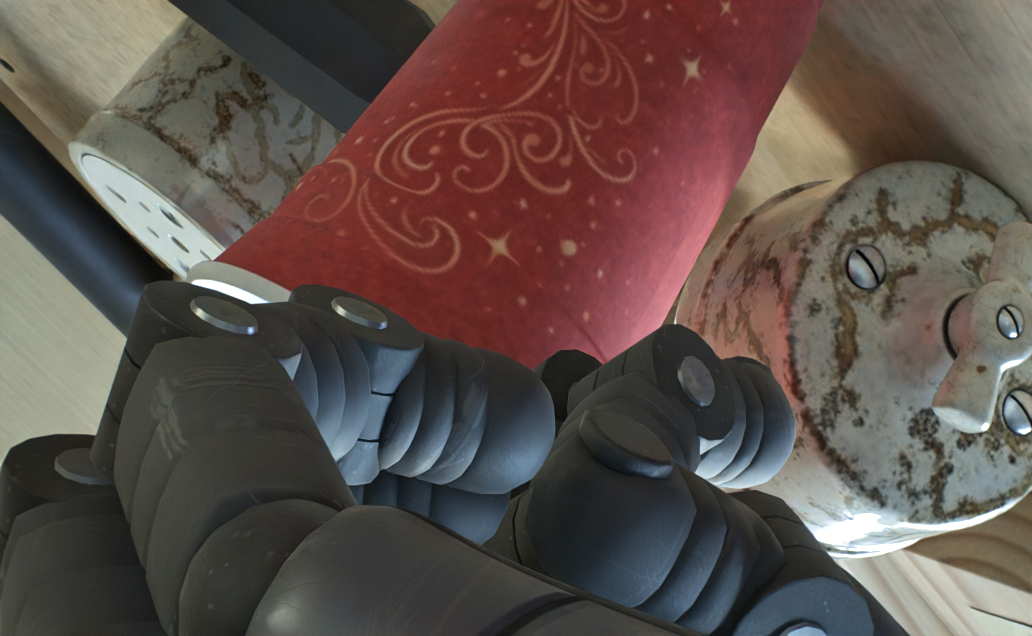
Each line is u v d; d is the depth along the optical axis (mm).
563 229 387
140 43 734
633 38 397
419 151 391
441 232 382
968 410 415
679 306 468
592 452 228
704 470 283
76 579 188
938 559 524
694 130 401
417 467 213
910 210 440
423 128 393
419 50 412
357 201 388
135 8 708
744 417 284
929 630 603
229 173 563
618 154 393
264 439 170
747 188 528
